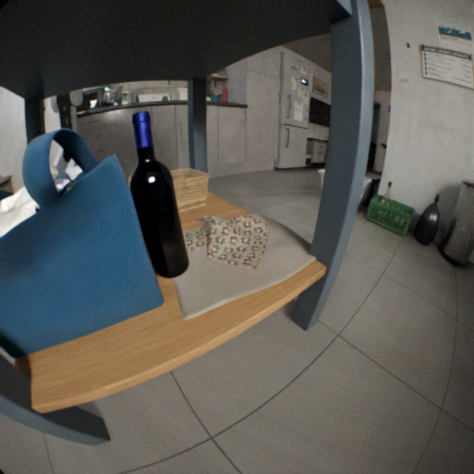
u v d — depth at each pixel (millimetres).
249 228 525
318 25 200
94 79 362
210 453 230
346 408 300
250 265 401
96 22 120
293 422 293
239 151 2251
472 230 601
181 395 350
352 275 739
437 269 722
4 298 120
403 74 742
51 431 99
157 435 250
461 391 191
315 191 1837
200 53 371
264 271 386
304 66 2058
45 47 104
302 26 217
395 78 819
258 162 2582
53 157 1353
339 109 262
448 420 145
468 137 556
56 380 140
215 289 340
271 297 327
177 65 439
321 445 232
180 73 519
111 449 185
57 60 168
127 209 211
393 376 339
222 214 637
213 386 380
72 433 129
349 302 611
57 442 131
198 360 442
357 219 1264
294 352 464
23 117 874
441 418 164
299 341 494
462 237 671
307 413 309
